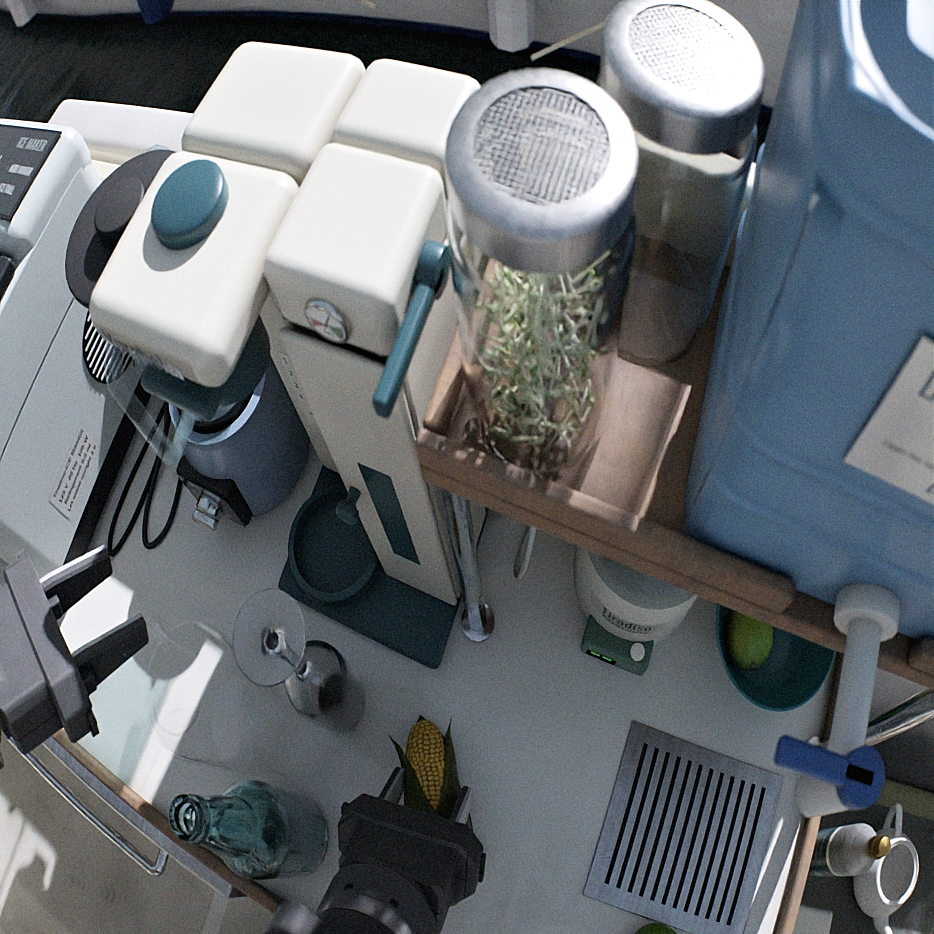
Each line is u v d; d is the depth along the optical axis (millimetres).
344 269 337
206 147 387
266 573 731
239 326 349
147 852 1462
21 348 572
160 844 673
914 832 963
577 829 618
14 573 409
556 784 635
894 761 1263
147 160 508
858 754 276
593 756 641
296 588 701
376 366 373
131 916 1404
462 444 389
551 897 597
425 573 632
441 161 363
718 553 354
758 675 643
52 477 656
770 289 231
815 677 604
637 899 586
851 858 741
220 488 679
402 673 684
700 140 278
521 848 616
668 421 406
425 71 385
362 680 684
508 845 618
